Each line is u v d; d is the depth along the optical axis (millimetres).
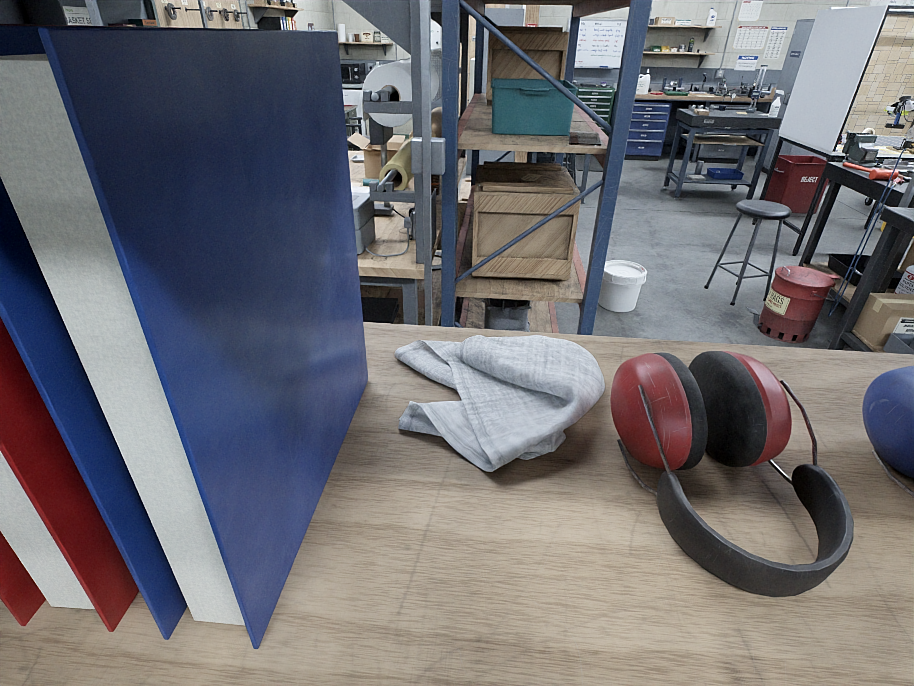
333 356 388
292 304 303
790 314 3116
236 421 244
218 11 4698
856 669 281
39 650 283
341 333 405
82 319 188
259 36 243
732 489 392
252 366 257
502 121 1880
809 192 5442
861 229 5124
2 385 216
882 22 3558
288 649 285
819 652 289
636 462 415
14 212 181
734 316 3484
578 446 430
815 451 357
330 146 353
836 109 3974
